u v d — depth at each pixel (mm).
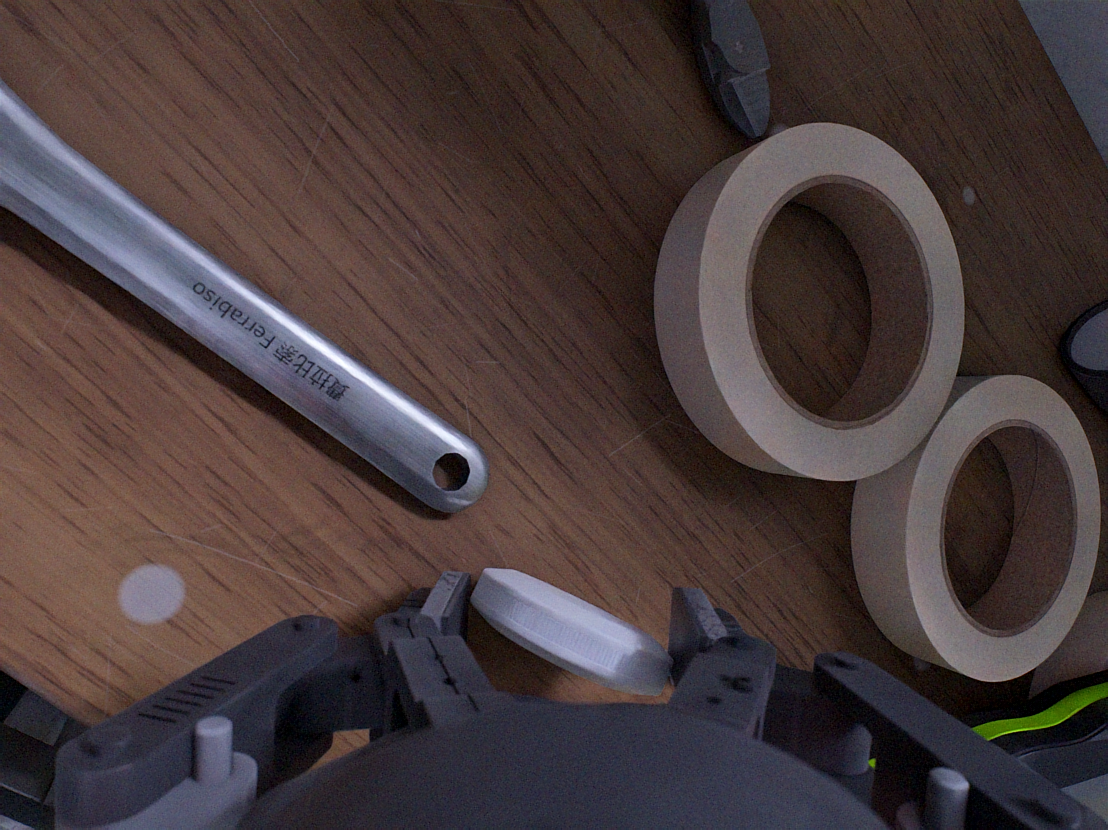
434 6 196
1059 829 86
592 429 216
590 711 58
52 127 160
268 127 179
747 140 240
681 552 230
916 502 239
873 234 248
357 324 188
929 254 241
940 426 244
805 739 133
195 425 172
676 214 226
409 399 187
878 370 253
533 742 53
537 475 209
